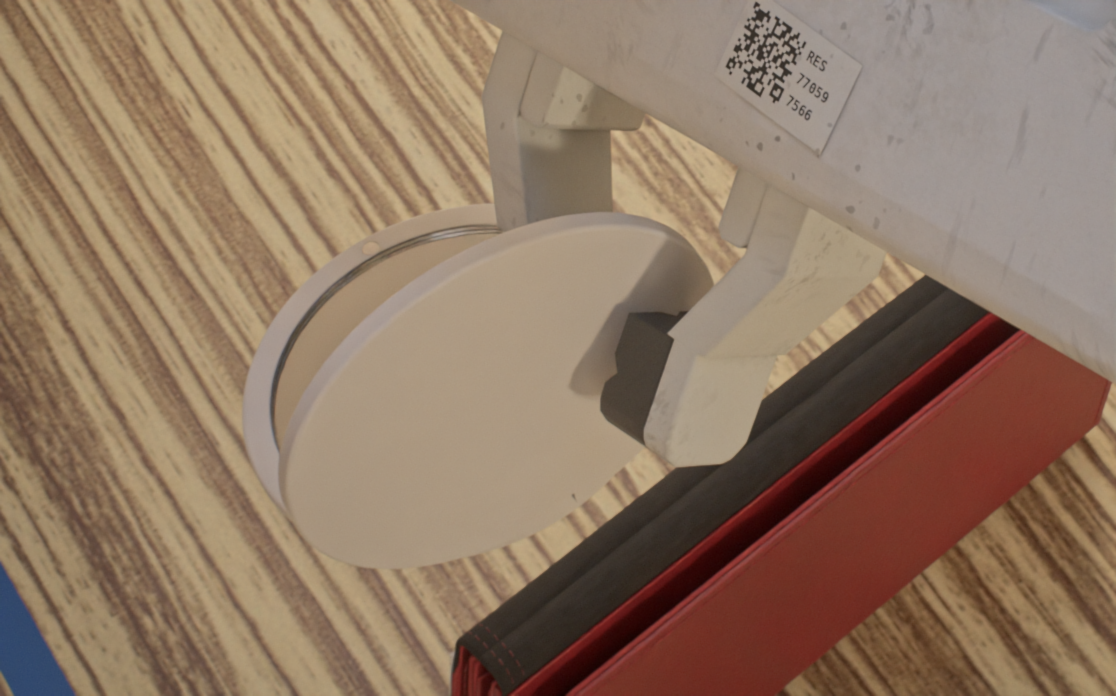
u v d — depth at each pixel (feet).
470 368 1.507
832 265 1.479
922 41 1.378
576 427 1.589
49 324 2.632
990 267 1.352
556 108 1.557
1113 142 1.314
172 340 2.632
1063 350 1.334
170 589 2.500
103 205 2.704
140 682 2.452
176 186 2.721
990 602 2.548
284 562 2.521
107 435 2.575
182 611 2.490
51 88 2.770
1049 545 2.582
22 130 2.742
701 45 1.458
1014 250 1.343
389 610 2.504
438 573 2.526
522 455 1.582
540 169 1.577
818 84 1.412
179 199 2.713
